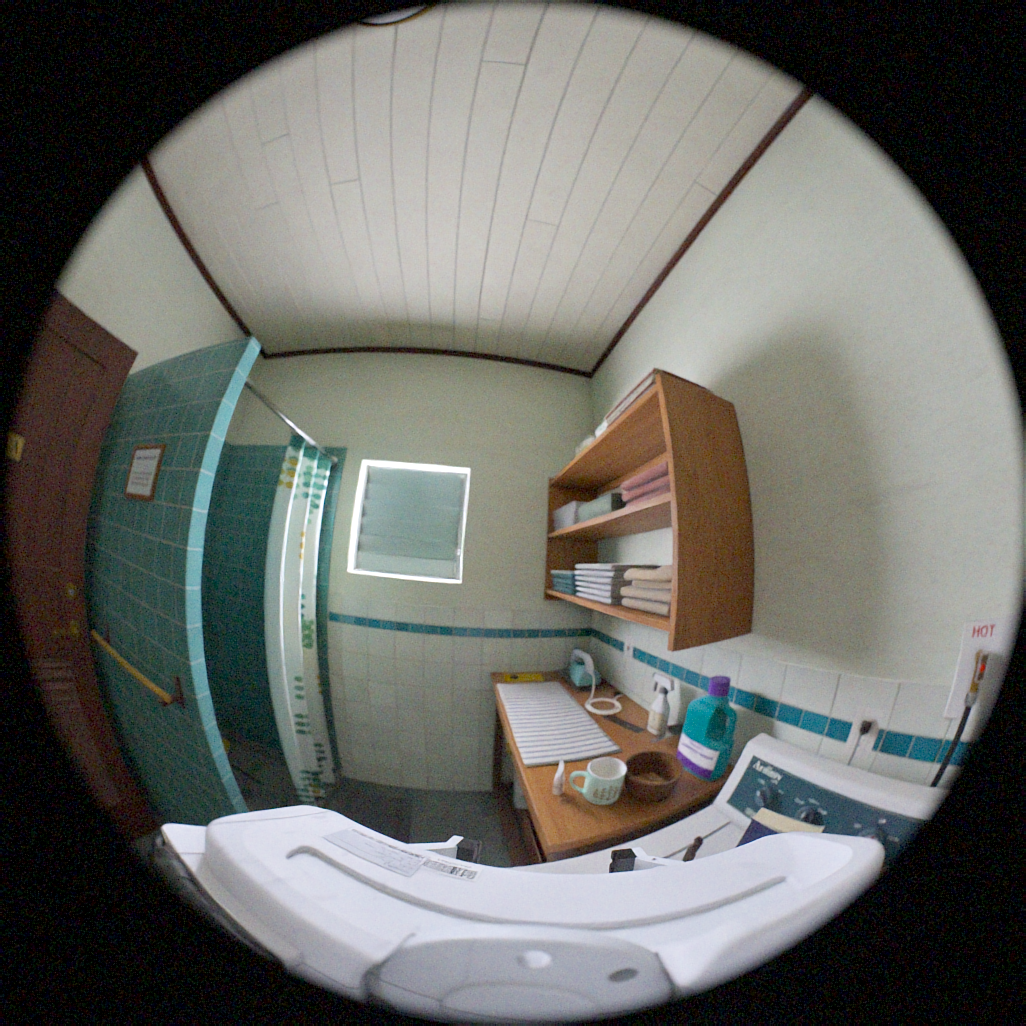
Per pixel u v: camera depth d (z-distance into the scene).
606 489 1.486
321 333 1.333
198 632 0.395
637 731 0.739
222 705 0.936
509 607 1.449
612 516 0.850
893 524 0.219
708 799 0.401
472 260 0.979
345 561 1.326
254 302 0.915
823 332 0.327
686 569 0.537
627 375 1.324
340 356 1.498
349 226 0.688
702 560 0.550
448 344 1.579
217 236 0.399
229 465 1.232
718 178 0.372
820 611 0.370
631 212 0.658
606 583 0.940
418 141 0.374
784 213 0.262
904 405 0.169
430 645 1.335
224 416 0.487
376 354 1.546
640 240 0.782
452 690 1.310
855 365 0.268
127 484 0.327
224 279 0.661
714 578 0.550
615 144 0.377
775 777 0.230
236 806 0.254
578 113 0.275
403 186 0.561
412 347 1.579
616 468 1.240
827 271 0.242
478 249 0.918
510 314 1.331
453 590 1.412
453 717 1.280
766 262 0.415
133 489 0.337
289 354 1.411
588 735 0.746
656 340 1.053
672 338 0.942
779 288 0.410
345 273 0.943
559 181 0.574
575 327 1.394
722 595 0.548
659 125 0.249
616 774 0.489
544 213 0.727
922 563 0.142
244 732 0.938
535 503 1.570
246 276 0.722
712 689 0.526
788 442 0.494
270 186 0.329
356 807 0.833
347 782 1.014
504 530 1.514
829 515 0.380
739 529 0.590
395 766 1.146
